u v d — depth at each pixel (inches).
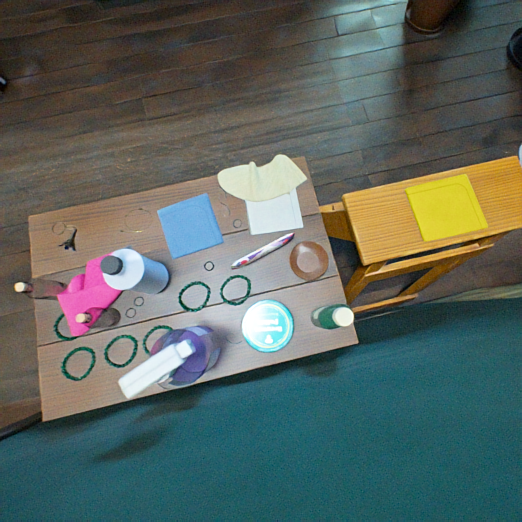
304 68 62.32
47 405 21.32
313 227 24.09
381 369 15.82
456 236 23.89
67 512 8.74
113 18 65.25
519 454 6.52
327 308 18.72
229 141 58.74
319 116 59.87
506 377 10.84
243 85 61.49
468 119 59.62
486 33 64.07
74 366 21.88
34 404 48.50
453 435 7.89
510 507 5.21
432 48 63.29
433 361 15.00
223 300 22.58
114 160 57.95
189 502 7.74
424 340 20.41
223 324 22.49
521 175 25.00
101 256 23.64
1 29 64.71
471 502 5.52
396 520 5.53
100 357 22.01
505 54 62.89
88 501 9.10
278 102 60.60
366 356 19.79
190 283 22.85
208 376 21.70
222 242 23.64
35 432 21.01
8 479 12.75
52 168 57.63
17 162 57.93
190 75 62.04
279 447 9.63
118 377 21.71
